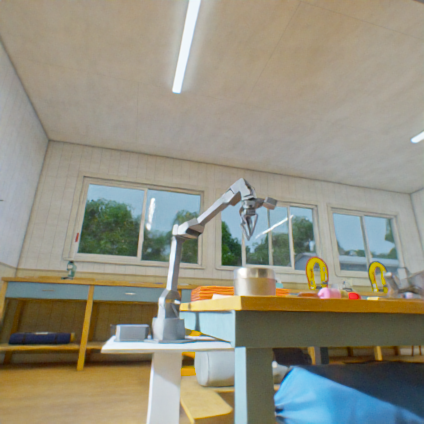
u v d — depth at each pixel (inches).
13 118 117.25
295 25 94.29
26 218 141.55
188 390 58.47
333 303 26.24
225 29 96.15
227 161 180.73
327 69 111.01
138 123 145.68
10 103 113.50
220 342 42.26
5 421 60.52
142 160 171.90
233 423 41.51
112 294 121.83
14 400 74.25
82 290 119.29
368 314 28.61
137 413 66.41
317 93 123.26
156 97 127.66
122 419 62.59
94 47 103.73
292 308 25.04
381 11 89.47
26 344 116.91
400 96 123.86
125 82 119.50
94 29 97.06
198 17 92.40
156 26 95.61
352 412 30.36
